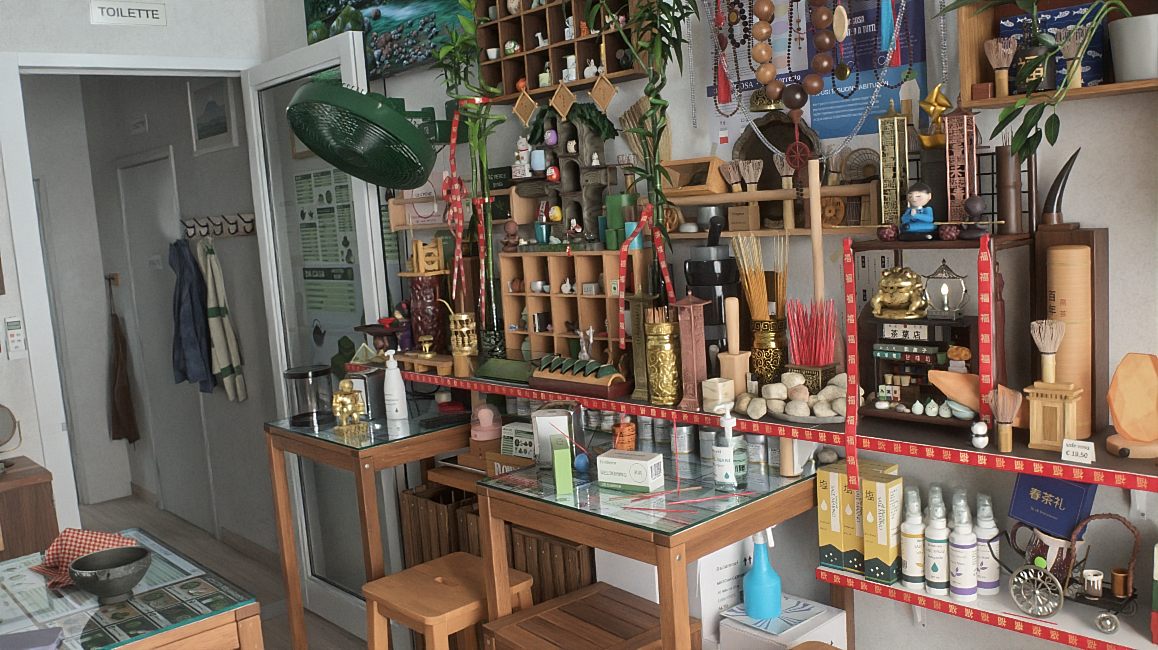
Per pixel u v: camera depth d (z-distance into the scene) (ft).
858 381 6.509
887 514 6.623
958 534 6.308
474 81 10.318
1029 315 6.357
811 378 6.949
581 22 8.616
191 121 15.823
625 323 8.598
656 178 7.928
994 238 5.686
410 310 10.825
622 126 8.802
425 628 7.777
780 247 7.748
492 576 7.642
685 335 7.402
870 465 7.056
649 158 7.964
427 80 10.939
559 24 8.956
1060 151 6.062
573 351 9.163
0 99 11.363
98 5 12.104
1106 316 5.933
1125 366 5.371
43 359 11.828
